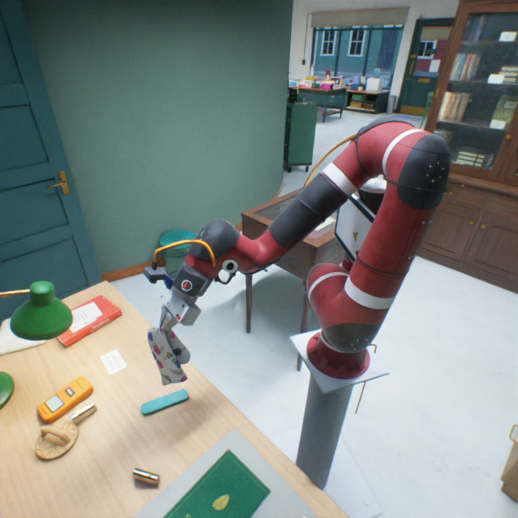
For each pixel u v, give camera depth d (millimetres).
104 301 1285
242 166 3342
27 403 960
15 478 795
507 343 2314
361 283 691
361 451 1712
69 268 2426
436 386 2030
